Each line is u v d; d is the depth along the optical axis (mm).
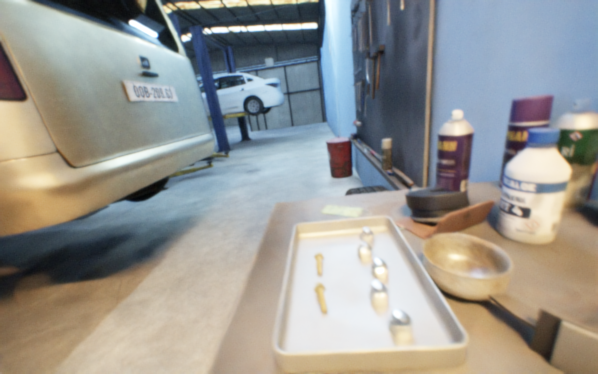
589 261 319
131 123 1409
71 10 1161
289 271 346
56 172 1003
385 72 1617
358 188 1161
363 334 259
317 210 584
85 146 1112
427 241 326
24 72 921
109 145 1244
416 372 221
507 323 254
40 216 1004
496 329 249
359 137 2955
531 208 350
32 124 941
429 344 239
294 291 332
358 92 2702
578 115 401
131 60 1466
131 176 1335
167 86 1772
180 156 1806
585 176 415
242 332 286
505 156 532
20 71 912
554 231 358
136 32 1572
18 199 943
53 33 1040
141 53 1562
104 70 1272
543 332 213
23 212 969
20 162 928
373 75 1846
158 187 1769
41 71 970
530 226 358
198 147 2086
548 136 328
